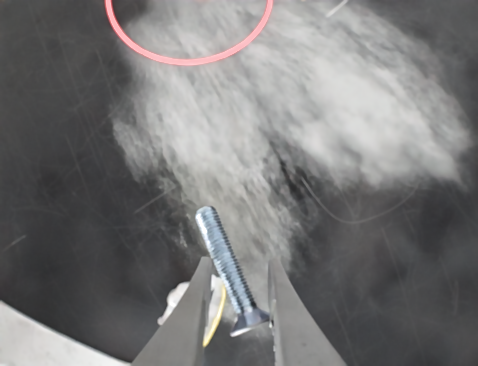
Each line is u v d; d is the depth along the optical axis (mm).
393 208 377
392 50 379
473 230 368
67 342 390
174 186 394
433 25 375
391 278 375
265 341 384
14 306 407
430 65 376
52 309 403
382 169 379
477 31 370
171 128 395
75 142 403
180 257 392
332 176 382
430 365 368
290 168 386
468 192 370
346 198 381
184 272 392
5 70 413
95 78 403
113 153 399
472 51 371
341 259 380
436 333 369
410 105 377
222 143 391
